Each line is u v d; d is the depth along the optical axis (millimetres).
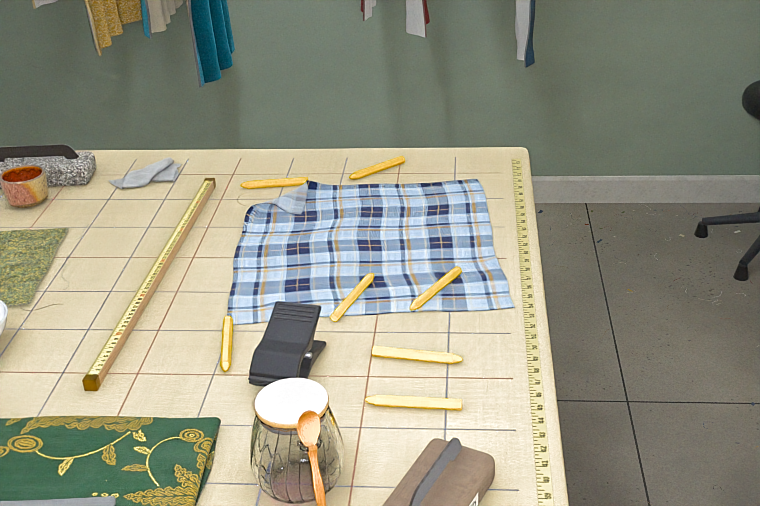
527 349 1336
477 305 1432
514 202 1707
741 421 2535
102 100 3566
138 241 1645
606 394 2652
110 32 3154
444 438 1188
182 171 1874
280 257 1575
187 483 1115
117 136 3632
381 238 1616
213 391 1287
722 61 3321
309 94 3493
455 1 3292
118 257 1600
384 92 3468
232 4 3355
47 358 1367
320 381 1296
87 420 1217
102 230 1683
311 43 3401
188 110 3559
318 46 3404
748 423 2527
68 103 3582
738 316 2940
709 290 3067
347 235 1630
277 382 1105
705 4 3233
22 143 3676
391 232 1632
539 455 1155
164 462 1150
